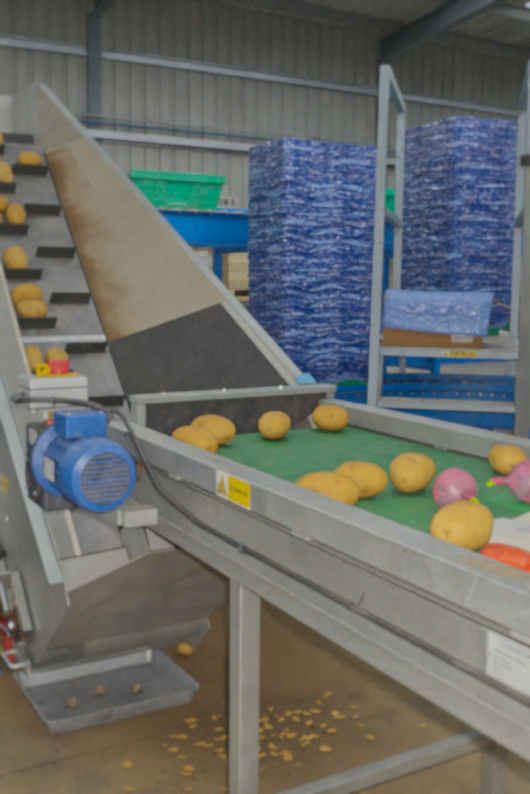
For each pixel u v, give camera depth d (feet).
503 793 6.378
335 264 15.439
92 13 43.155
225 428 6.541
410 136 17.236
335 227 15.355
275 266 15.202
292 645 9.782
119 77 44.833
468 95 56.226
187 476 5.426
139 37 45.109
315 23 50.117
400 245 16.481
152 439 5.966
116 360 9.972
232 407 7.626
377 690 8.714
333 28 50.797
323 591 4.291
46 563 6.962
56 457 5.671
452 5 46.777
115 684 8.763
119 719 8.055
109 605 7.362
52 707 8.264
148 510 5.836
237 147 47.969
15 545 8.144
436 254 16.552
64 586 6.897
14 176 11.339
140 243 10.846
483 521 4.009
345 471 5.034
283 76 49.468
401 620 3.988
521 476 4.924
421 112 54.593
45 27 42.797
